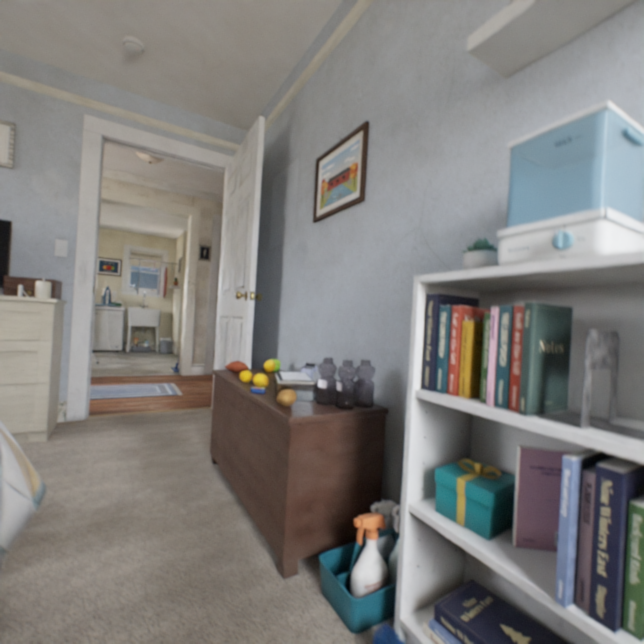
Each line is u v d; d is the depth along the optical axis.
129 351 6.900
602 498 0.528
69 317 2.445
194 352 4.613
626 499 0.515
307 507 1.098
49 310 2.031
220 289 2.872
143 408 2.880
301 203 2.058
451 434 0.924
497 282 0.767
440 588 0.916
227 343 2.563
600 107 0.578
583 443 0.542
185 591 1.003
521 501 0.698
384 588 0.924
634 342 0.672
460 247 1.074
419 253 1.221
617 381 0.691
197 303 4.617
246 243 2.281
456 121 1.112
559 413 0.670
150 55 2.217
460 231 1.077
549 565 0.650
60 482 1.586
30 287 2.140
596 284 0.715
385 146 1.413
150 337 7.432
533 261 0.656
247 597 0.994
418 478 0.866
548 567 0.645
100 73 2.413
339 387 1.203
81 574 1.045
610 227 0.564
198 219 4.581
